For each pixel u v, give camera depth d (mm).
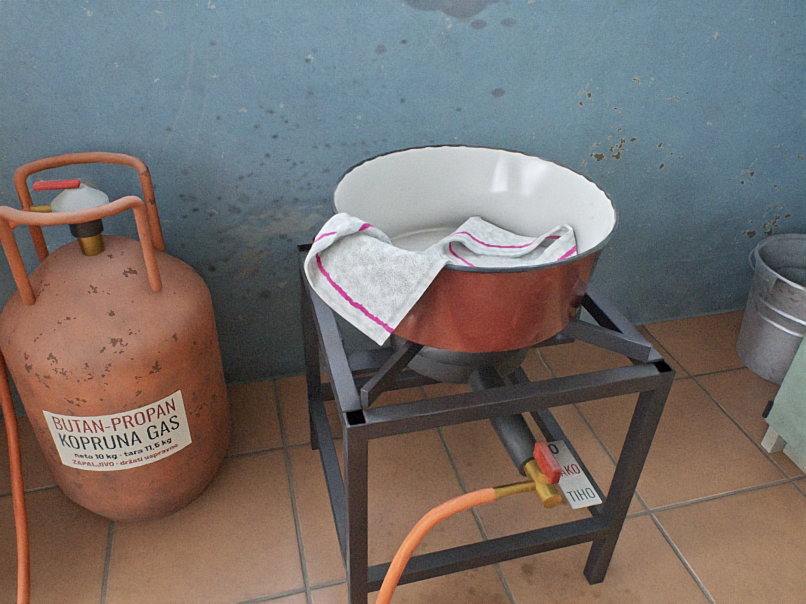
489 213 979
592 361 1477
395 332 768
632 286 1521
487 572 1028
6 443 1221
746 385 1423
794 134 1396
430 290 696
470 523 1103
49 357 854
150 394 915
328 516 1107
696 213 1447
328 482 985
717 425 1317
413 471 1194
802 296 1290
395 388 1195
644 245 1459
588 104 1226
